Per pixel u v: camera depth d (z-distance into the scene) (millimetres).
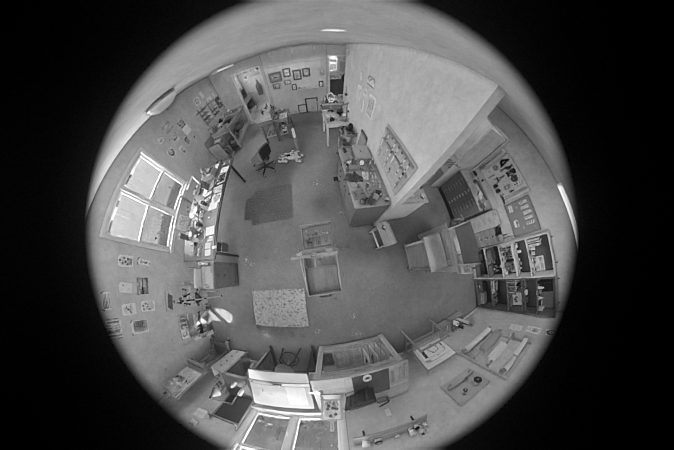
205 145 2193
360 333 1859
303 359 1685
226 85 1873
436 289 2050
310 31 246
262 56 1459
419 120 738
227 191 2689
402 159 1148
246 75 2689
